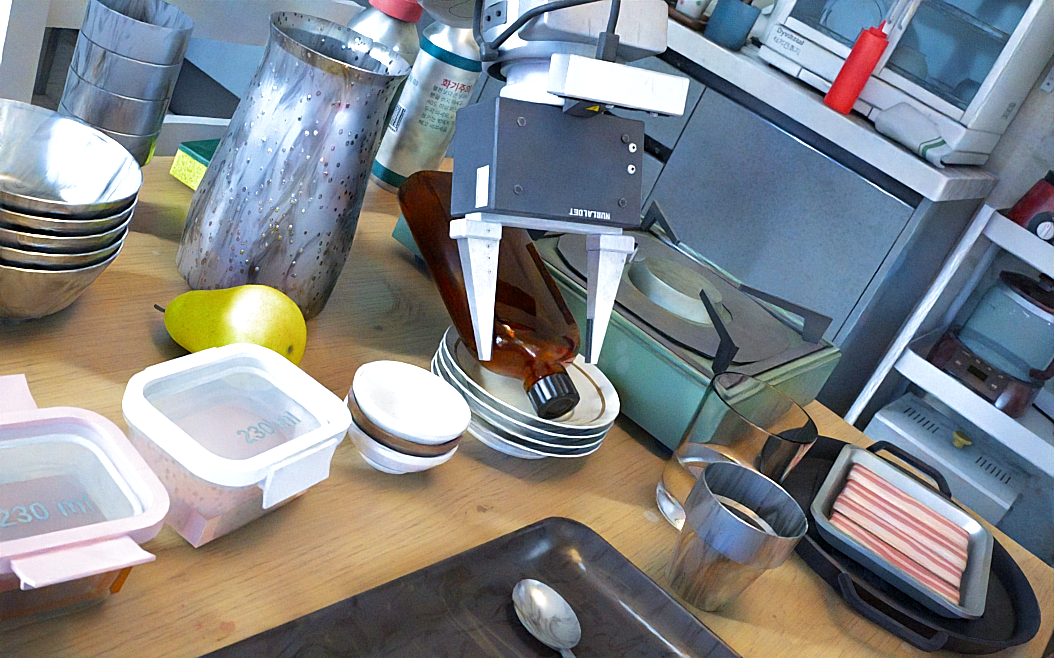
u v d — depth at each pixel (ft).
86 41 2.372
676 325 2.945
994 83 6.454
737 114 7.110
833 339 6.959
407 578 1.839
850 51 6.925
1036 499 7.816
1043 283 6.966
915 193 6.659
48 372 2.029
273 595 1.782
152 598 1.662
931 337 7.680
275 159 2.358
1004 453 7.909
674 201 7.456
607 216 2.424
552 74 2.179
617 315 2.798
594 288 2.519
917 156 6.580
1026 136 7.526
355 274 2.952
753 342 3.082
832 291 6.911
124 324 2.278
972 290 7.801
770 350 3.072
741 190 7.169
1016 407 6.905
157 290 2.452
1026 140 7.530
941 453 7.119
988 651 2.547
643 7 2.313
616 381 2.808
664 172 7.469
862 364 7.927
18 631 1.496
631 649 2.015
